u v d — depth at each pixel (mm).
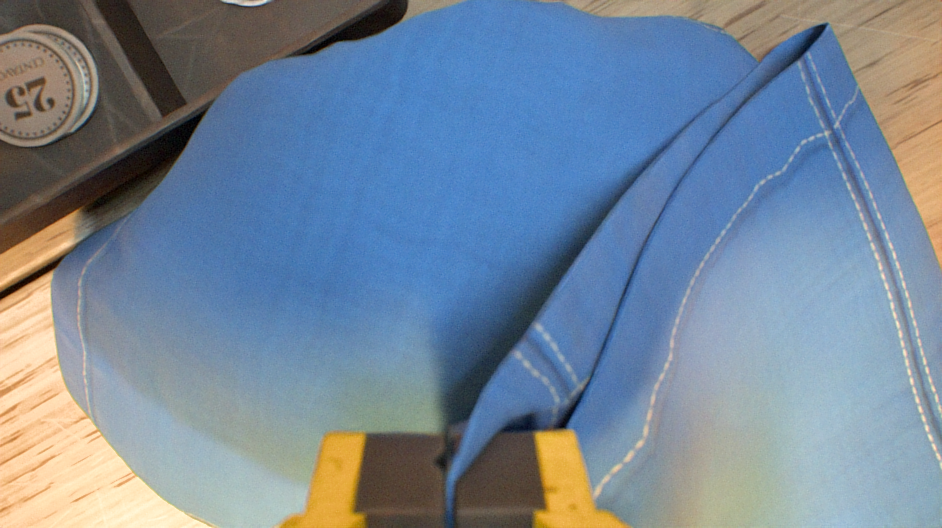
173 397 183
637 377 126
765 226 175
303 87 145
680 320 145
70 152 198
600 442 119
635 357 126
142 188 231
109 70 195
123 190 232
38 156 198
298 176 148
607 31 160
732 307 168
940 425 207
